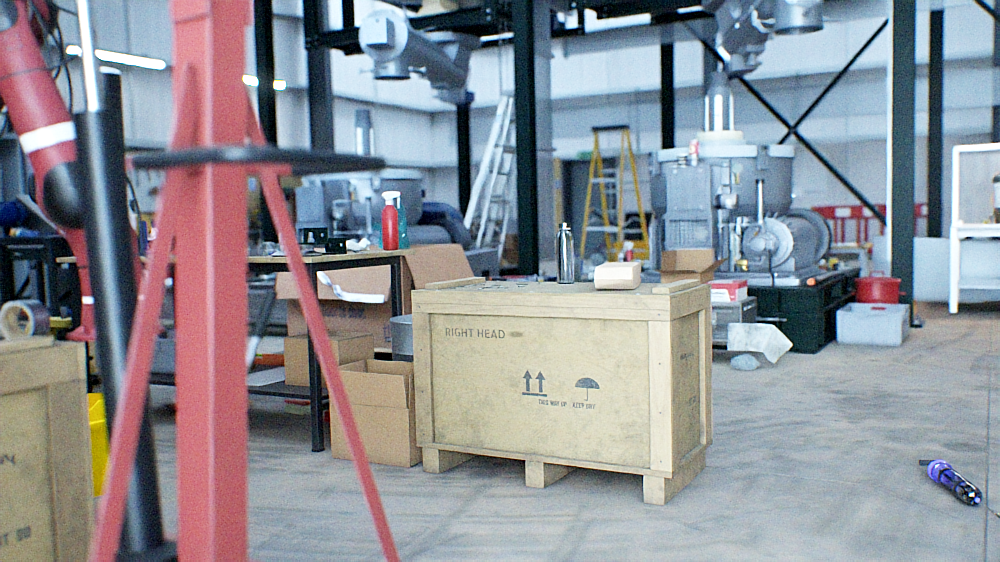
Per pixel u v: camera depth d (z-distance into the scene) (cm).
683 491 289.4
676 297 275.4
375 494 167.3
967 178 821.6
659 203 629.5
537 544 245.7
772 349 512.3
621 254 735.0
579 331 287.4
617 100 1812.1
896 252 675.4
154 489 153.1
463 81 965.7
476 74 1968.4
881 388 447.6
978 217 819.7
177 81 135.9
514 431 302.2
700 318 303.3
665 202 622.6
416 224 887.0
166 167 120.5
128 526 150.5
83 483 194.1
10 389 179.4
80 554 193.7
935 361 522.3
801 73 1615.0
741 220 598.3
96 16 1275.9
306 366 374.3
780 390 449.0
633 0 872.2
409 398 323.6
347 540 252.7
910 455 324.9
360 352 377.9
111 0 1297.2
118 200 150.2
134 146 1320.7
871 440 347.4
